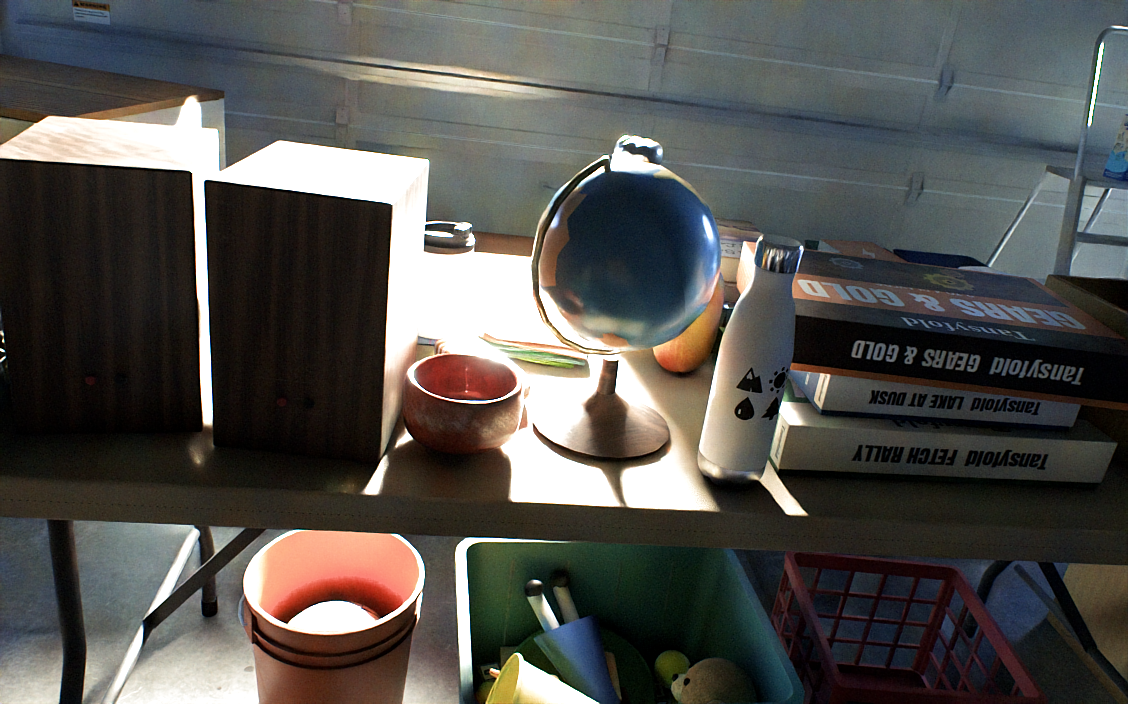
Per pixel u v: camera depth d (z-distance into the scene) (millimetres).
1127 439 1038
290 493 773
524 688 1234
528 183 3604
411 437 886
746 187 3714
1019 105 3700
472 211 3624
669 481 873
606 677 1423
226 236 742
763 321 804
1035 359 888
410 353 945
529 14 3342
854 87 3595
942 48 3568
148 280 771
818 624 1404
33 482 740
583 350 902
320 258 750
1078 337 922
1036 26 3578
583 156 3581
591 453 890
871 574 2025
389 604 1480
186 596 1265
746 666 1403
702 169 3658
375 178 806
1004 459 943
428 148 3500
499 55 3392
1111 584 1771
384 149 3485
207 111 2333
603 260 796
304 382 796
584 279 807
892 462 924
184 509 766
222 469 789
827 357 887
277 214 735
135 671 1482
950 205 3846
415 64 3365
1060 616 1585
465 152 3523
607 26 3391
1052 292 1079
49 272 746
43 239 735
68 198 727
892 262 1111
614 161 1227
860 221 3833
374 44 3326
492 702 1345
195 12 3215
